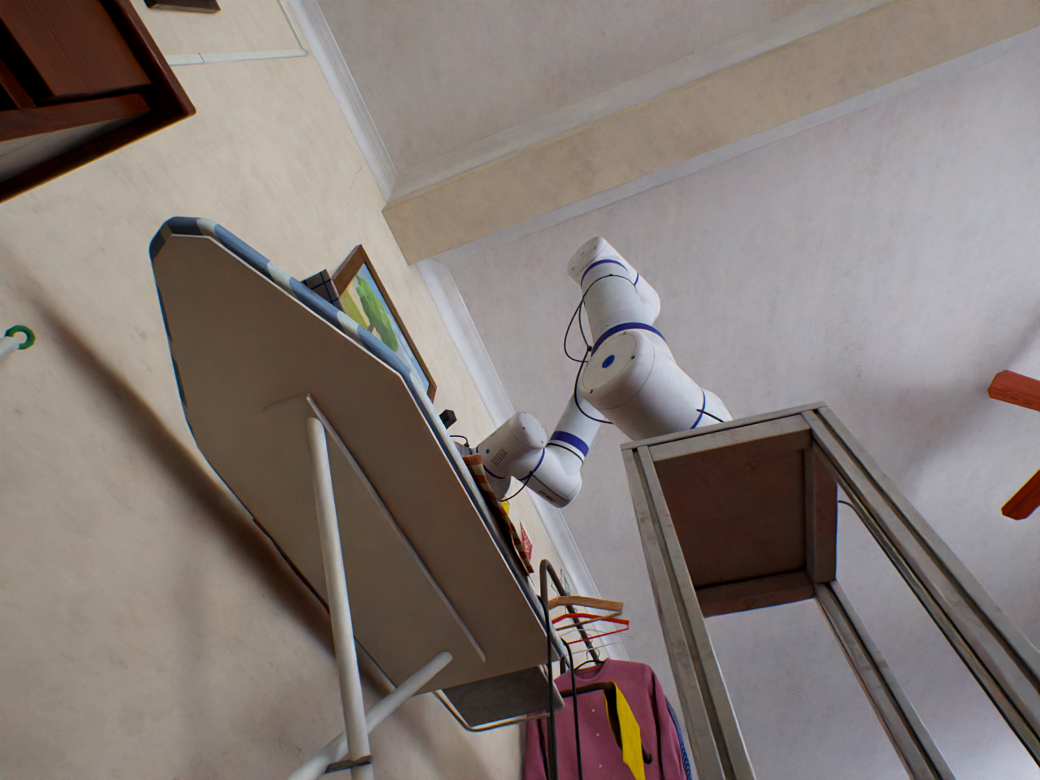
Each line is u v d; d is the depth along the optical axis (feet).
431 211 7.549
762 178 8.016
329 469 2.802
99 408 2.679
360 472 3.058
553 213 8.144
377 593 3.571
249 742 2.891
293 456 2.959
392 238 7.646
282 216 4.948
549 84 7.378
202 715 2.686
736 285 8.811
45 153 1.759
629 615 12.673
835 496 2.904
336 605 2.555
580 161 7.268
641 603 12.479
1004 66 7.367
